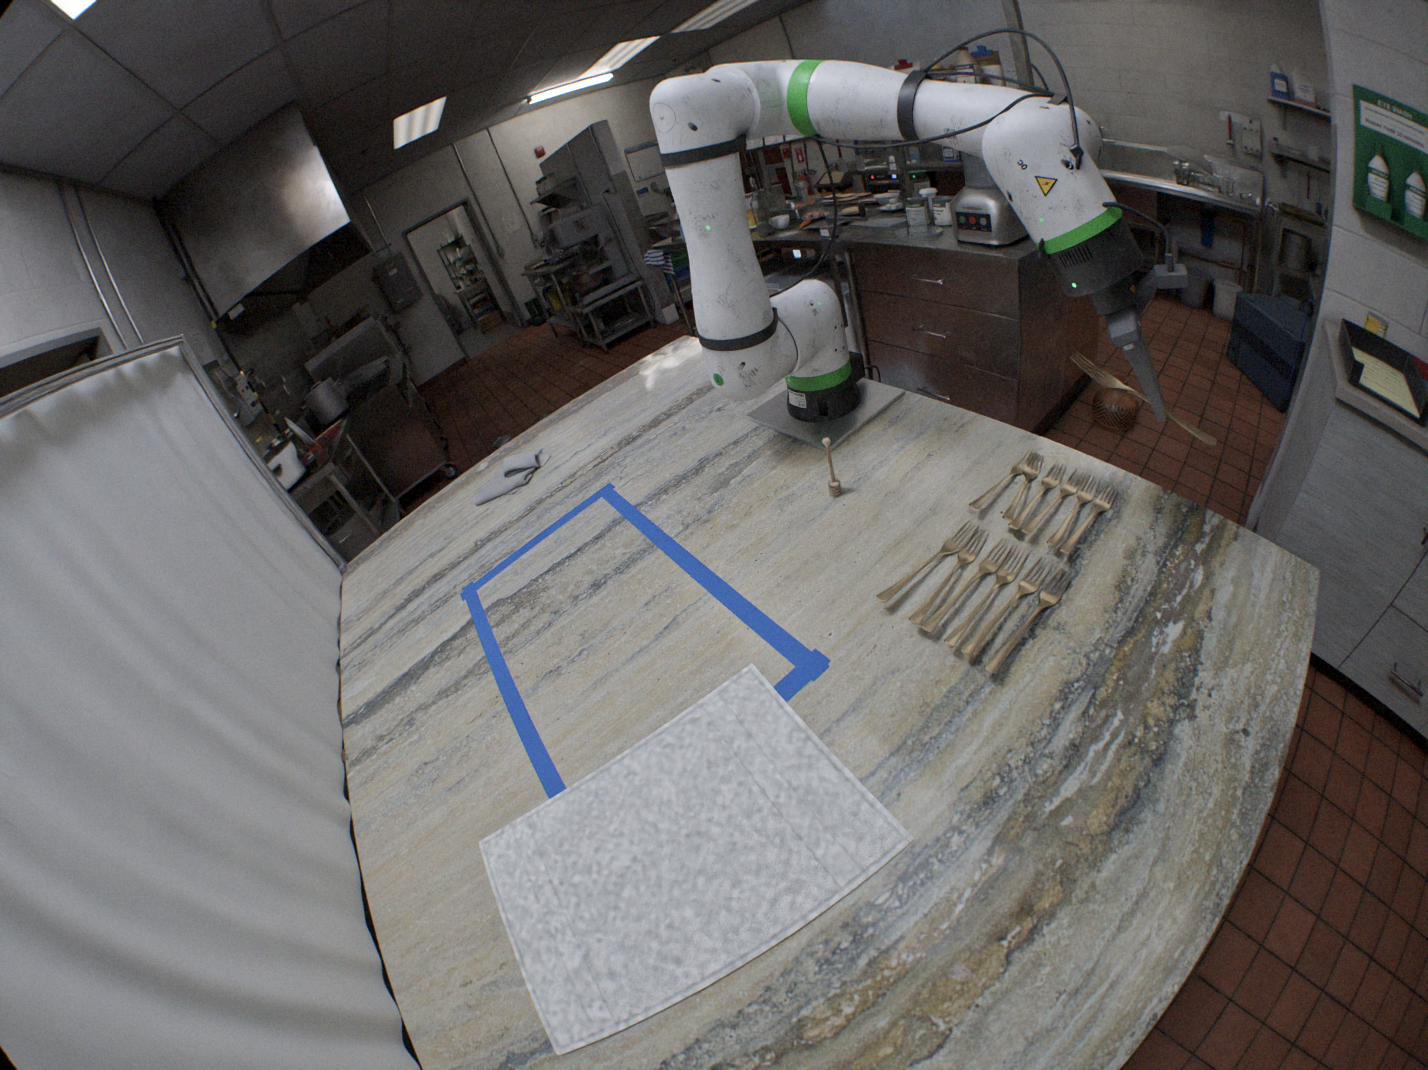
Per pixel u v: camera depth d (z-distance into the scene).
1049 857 0.350
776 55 4.278
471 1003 0.355
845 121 0.512
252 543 0.760
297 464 1.887
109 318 0.818
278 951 0.264
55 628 0.182
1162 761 0.362
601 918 0.422
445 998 0.359
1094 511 0.603
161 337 1.237
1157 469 1.626
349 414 2.713
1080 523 0.613
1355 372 0.468
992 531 0.656
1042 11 2.030
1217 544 0.497
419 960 0.397
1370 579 0.560
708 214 0.586
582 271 3.914
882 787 0.462
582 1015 0.340
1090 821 0.357
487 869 0.484
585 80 4.529
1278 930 0.443
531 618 0.798
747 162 6.259
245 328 2.364
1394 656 0.497
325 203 1.976
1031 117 0.296
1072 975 0.259
